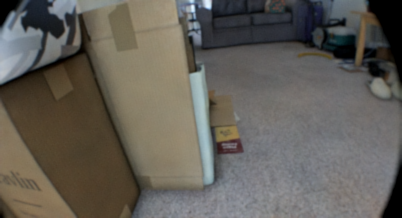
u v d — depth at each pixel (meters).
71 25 0.276
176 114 0.440
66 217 0.329
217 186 0.572
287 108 0.933
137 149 0.511
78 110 0.348
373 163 0.534
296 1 2.391
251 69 1.615
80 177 0.340
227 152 0.703
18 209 0.366
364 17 1.172
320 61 1.600
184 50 0.363
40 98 0.266
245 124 0.858
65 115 0.316
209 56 2.364
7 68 0.178
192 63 0.398
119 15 0.341
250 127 0.831
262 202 0.500
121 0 3.075
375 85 0.924
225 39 2.799
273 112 0.918
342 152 0.608
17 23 0.171
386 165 0.511
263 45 2.593
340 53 1.572
